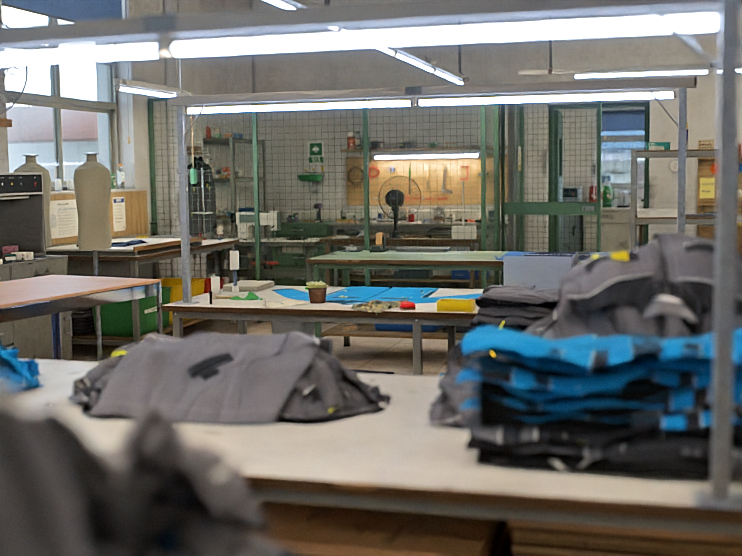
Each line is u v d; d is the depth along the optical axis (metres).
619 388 2.183
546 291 4.317
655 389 2.172
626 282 2.492
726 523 1.999
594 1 1.991
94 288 4.859
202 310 5.117
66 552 0.694
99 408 2.766
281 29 2.193
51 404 2.946
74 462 0.938
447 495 2.108
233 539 1.220
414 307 4.873
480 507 2.135
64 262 6.789
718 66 1.919
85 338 7.652
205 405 2.727
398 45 6.926
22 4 7.570
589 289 2.549
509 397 2.262
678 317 2.474
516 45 10.951
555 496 2.052
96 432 2.616
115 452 1.194
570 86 4.576
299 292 5.637
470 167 11.208
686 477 2.160
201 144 10.231
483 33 2.074
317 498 2.235
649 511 1.997
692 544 2.136
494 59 11.031
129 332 7.614
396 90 4.798
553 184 11.289
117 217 8.850
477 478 2.179
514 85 4.644
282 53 11.686
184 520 1.110
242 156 11.552
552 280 5.139
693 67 8.981
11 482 0.649
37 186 6.741
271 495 2.265
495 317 4.121
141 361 2.891
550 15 2.046
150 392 2.804
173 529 1.142
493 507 2.127
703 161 10.510
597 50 10.724
